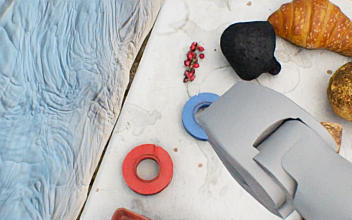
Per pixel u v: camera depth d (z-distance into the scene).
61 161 1.157
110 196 0.765
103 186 0.770
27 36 0.834
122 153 0.787
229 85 0.823
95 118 1.353
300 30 0.810
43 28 0.889
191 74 0.811
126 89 1.627
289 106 0.525
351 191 0.451
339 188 0.456
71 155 1.214
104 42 1.254
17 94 0.846
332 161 0.478
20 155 0.960
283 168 0.490
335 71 0.830
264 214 0.755
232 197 0.763
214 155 0.785
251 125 0.523
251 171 0.501
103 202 0.762
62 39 0.995
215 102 0.562
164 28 0.858
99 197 0.765
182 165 0.780
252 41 0.762
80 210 1.501
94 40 1.171
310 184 0.471
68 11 0.968
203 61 0.837
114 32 1.327
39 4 0.833
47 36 0.918
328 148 0.494
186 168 0.778
